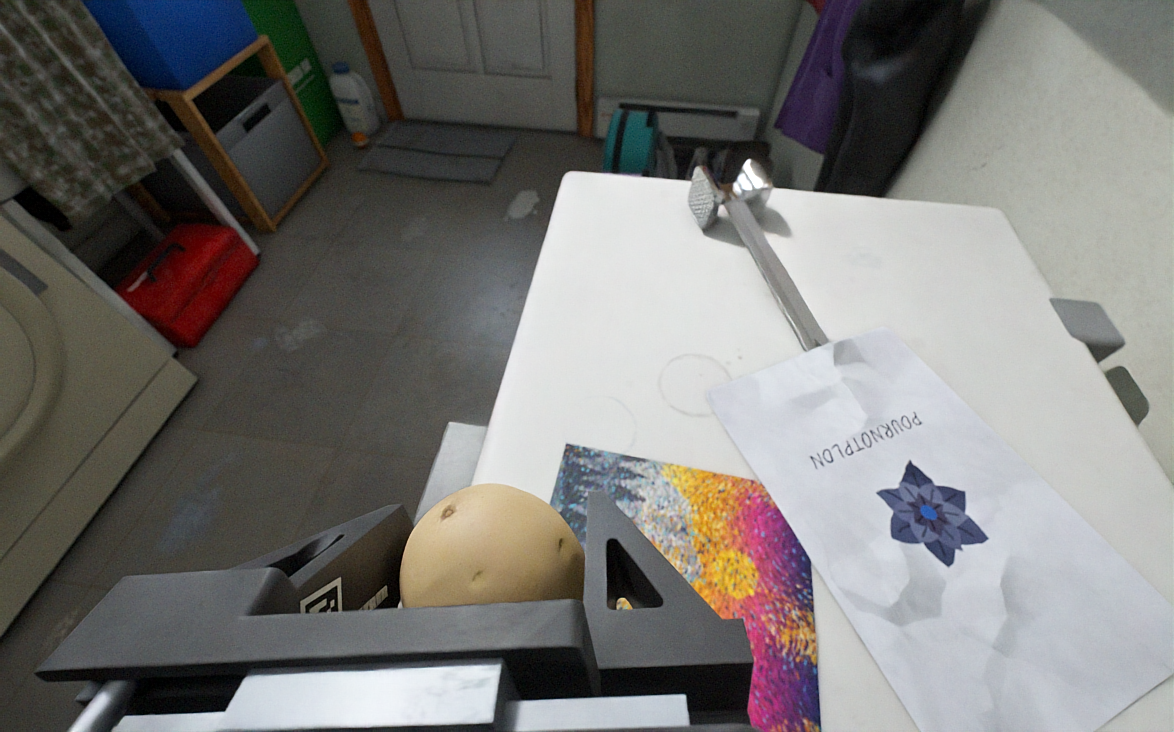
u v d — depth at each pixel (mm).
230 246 1547
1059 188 558
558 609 72
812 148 1184
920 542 306
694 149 2107
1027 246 595
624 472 332
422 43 1995
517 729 66
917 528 312
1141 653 271
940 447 347
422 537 115
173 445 1260
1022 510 320
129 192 1712
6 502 964
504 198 1923
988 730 249
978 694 259
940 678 263
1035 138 602
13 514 978
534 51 1962
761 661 266
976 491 327
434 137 2183
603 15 1822
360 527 116
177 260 1461
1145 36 479
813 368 384
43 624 1010
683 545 303
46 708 925
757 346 403
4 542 969
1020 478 333
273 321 1521
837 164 968
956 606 284
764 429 353
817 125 1139
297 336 1485
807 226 499
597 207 515
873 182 932
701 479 329
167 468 1221
